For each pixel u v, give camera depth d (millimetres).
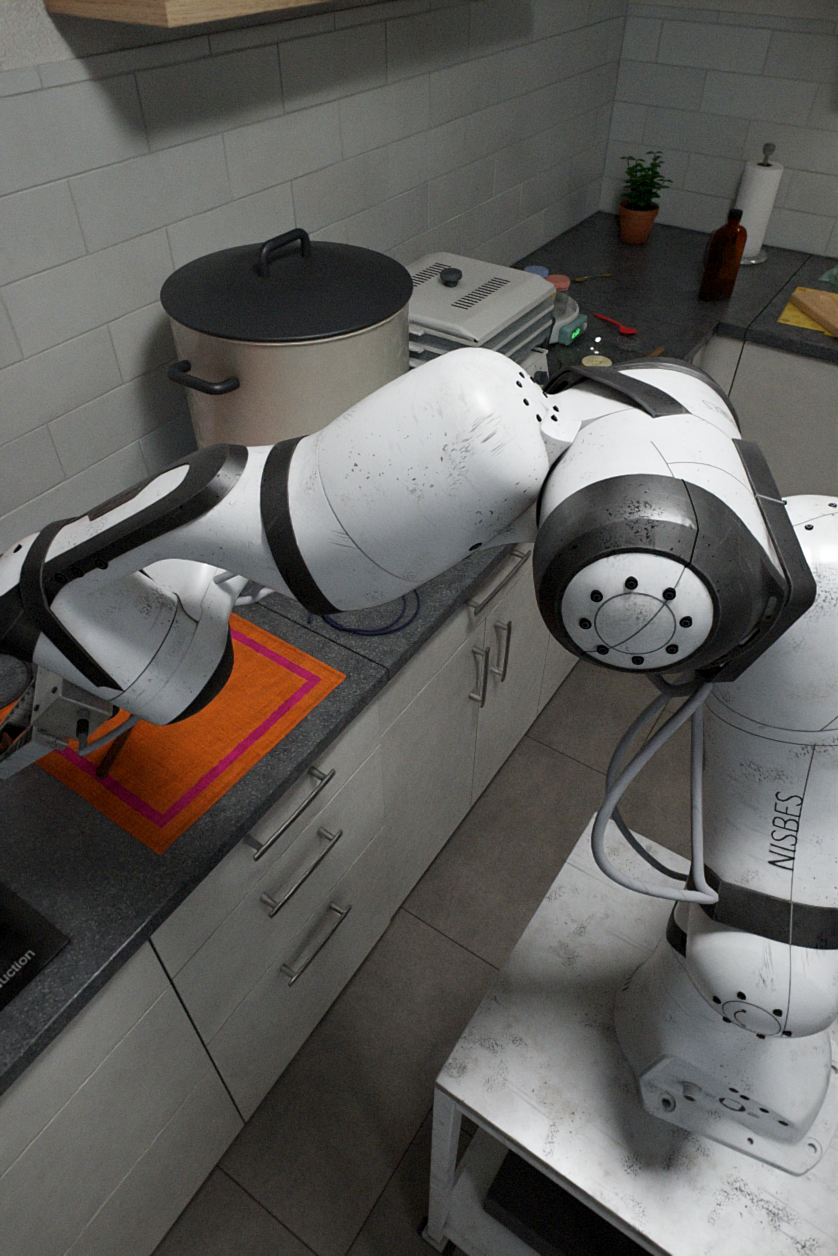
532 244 2319
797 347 1931
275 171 1406
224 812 967
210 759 1022
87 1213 1059
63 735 731
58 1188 970
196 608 614
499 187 2047
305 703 1091
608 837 988
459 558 459
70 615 542
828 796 472
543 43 1959
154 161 1201
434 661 1343
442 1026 1654
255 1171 1470
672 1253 694
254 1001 1253
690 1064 727
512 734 1969
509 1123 765
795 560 387
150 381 1355
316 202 1519
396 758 1370
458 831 1984
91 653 561
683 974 681
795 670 425
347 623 1206
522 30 1864
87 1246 1096
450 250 1970
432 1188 1095
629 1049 800
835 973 502
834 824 484
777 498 403
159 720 612
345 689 1111
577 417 425
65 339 1192
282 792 1015
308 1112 1539
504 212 2117
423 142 1719
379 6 1460
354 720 1159
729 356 2053
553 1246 1139
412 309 1448
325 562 454
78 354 1220
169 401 1407
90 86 1078
